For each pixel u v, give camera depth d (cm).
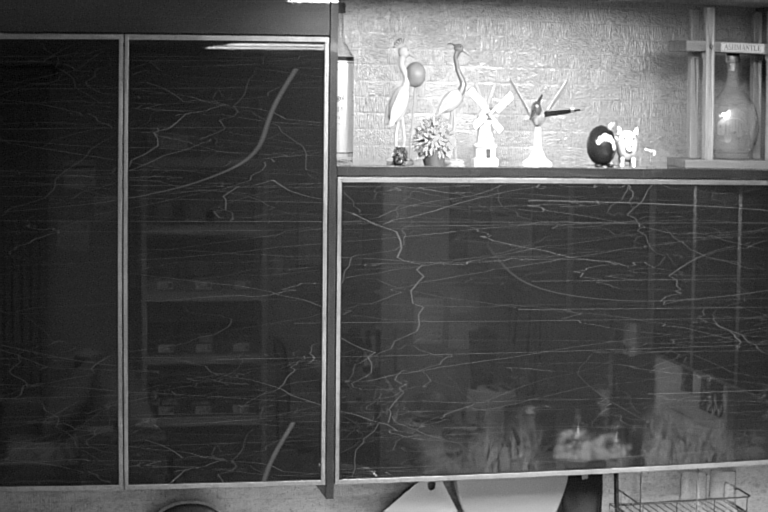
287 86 373.1
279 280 375.5
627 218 392.6
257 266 374.3
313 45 373.8
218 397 374.2
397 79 413.3
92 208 365.4
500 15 417.9
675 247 395.8
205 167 370.3
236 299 373.7
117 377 369.0
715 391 400.5
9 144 360.5
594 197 390.5
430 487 421.8
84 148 364.2
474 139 418.5
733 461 402.8
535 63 420.7
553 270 389.4
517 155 421.2
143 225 368.1
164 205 368.9
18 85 360.1
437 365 384.8
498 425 388.9
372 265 380.0
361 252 379.2
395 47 390.3
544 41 420.9
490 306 386.6
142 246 368.4
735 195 398.4
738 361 401.3
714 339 399.5
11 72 359.6
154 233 368.8
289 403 377.8
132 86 365.6
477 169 383.8
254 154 372.5
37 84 361.0
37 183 362.4
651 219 394.0
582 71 423.5
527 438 390.7
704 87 399.6
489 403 388.1
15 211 361.7
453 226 383.5
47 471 366.8
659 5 427.0
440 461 386.4
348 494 417.3
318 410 379.4
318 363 378.7
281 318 376.2
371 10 410.7
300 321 377.2
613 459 395.8
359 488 417.8
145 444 371.3
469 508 418.7
